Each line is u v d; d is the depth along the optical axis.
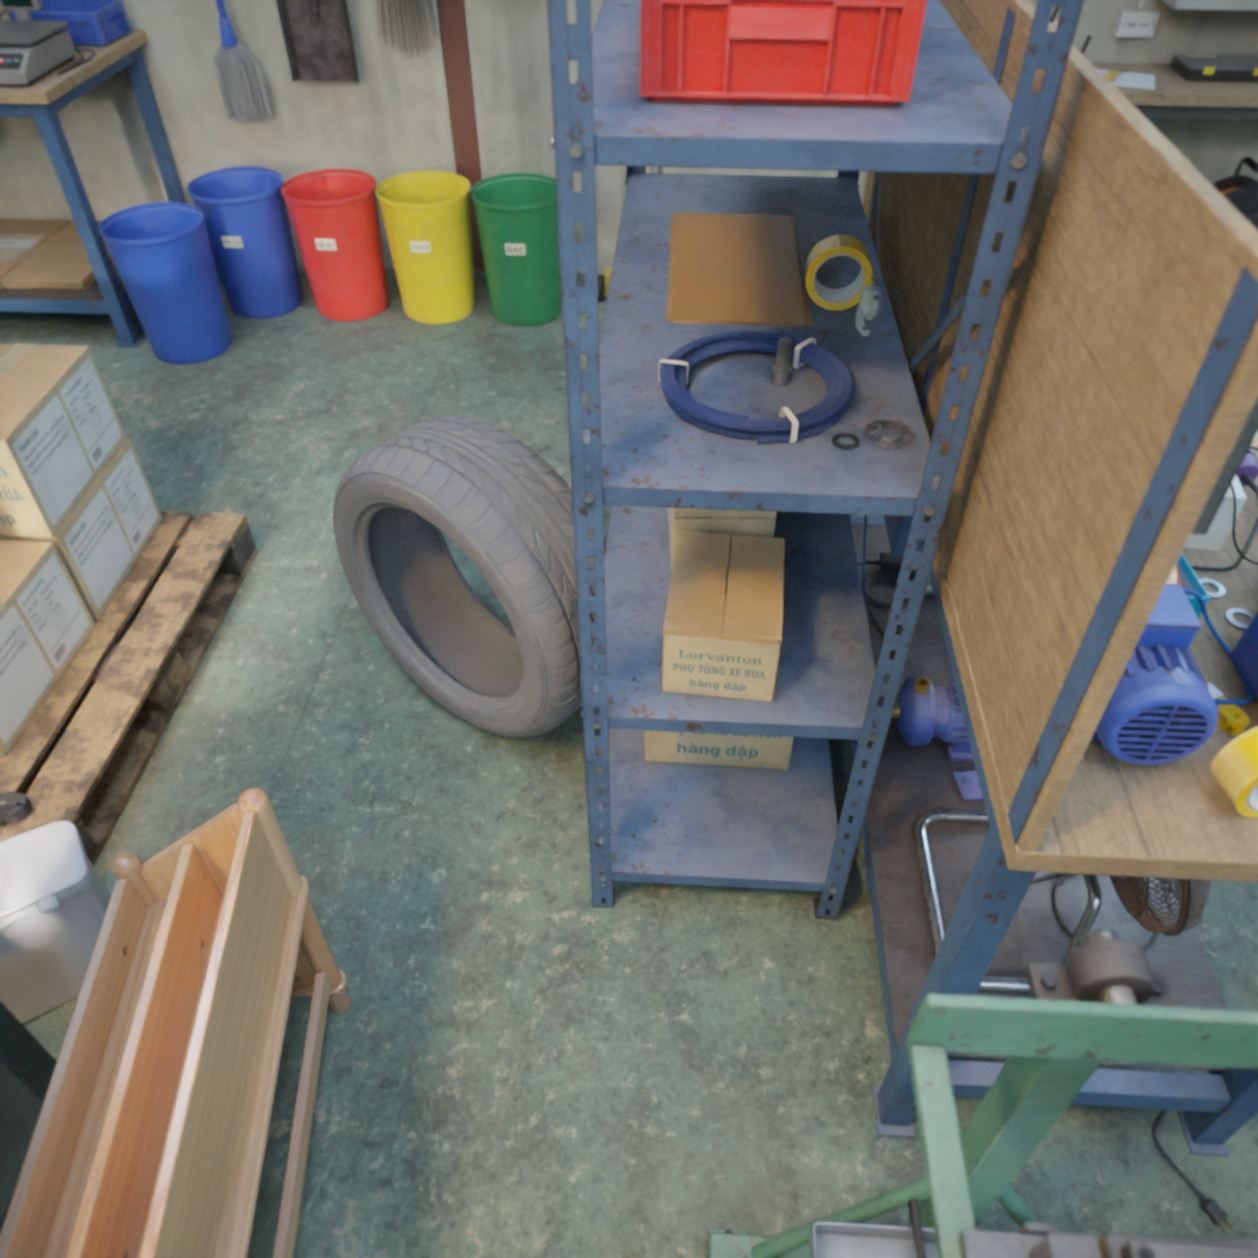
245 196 3.736
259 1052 1.341
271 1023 1.394
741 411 1.407
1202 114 3.249
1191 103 3.193
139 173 3.891
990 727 1.165
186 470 3.049
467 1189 1.597
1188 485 0.733
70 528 2.239
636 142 0.987
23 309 3.543
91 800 2.128
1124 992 0.842
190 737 2.279
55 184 3.939
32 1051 1.566
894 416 1.398
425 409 3.308
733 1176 1.612
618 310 1.632
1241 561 1.384
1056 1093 0.983
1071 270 0.975
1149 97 3.188
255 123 3.739
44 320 3.762
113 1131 1.151
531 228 3.468
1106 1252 0.729
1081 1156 1.635
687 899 1.978
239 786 2.178
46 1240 1.193
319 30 3.468
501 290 3.650
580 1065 1.740
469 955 1.890
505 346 3.623
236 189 3.712
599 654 1.480
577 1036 1.778
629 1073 1.730
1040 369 1.049
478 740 2.274
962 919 1.253
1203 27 3.356
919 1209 1.361
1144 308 0.816
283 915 1.484
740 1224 1.561
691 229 1.865
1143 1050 0.856
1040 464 1.038
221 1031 1.208
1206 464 0.718
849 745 2.266
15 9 3.172
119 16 3.424
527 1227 1.558
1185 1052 0.854
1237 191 3.514
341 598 2.625
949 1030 0.850
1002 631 1.136
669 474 1.295
